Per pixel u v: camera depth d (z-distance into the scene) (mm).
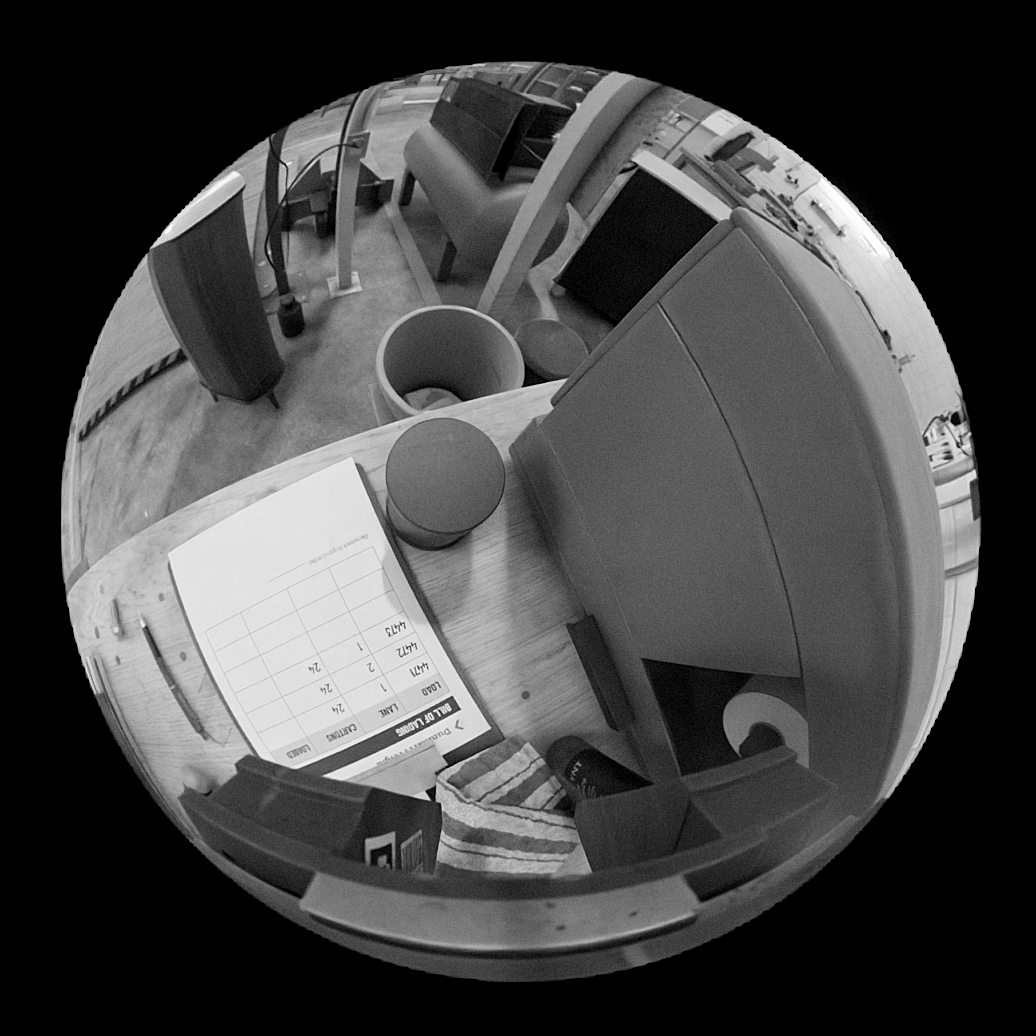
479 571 344
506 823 258
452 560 337
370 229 1364
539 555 366
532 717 332
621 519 244
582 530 292
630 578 257
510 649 339
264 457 1071
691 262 123
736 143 1837
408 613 312
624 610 277
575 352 1088
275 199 669
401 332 847
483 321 903
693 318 138
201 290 449
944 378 1405
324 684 274
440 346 1013
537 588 359
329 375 1196
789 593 142
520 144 723
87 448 696
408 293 1363
